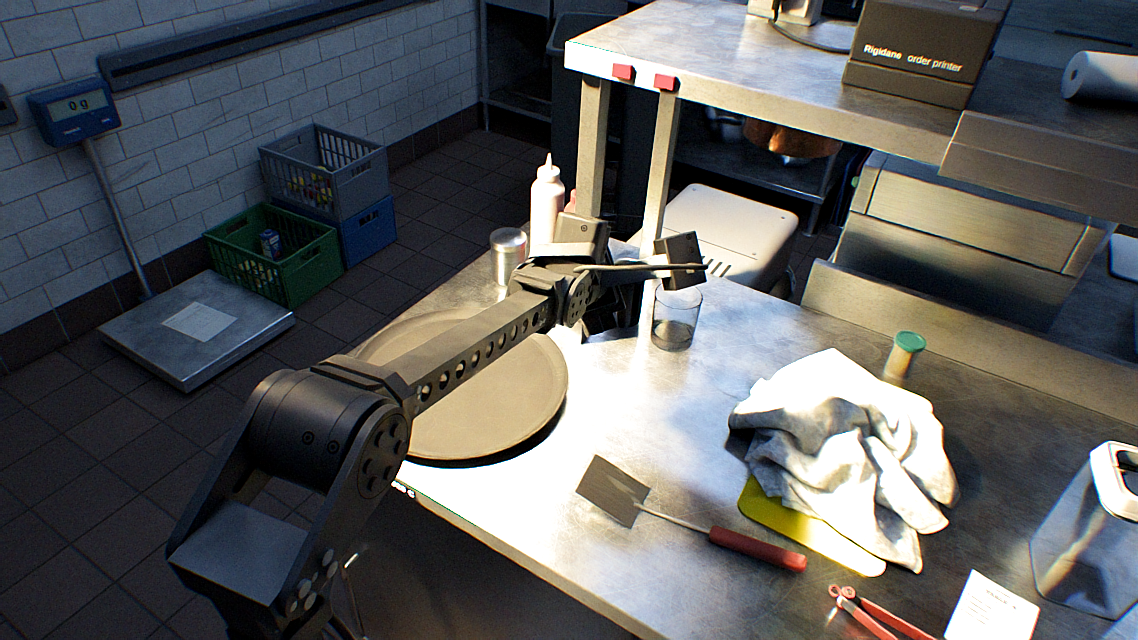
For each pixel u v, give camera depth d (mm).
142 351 2386
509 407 1119
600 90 974
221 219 2872
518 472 1025
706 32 997
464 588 1159
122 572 1841
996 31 747
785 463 998
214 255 2789
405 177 3606
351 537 424
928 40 783
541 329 785
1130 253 1568
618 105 3910
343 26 3045
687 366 1222
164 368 2327
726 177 3769
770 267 1726
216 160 2758
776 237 1772
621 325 1281
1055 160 697
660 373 1205
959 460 1081
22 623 1725
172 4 2404
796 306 1373
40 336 2427
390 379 464
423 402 526
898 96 829
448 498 984
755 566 922
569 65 950
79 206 2383
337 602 1804
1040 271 1199
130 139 2447
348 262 2931
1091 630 873
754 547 922
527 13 4135
